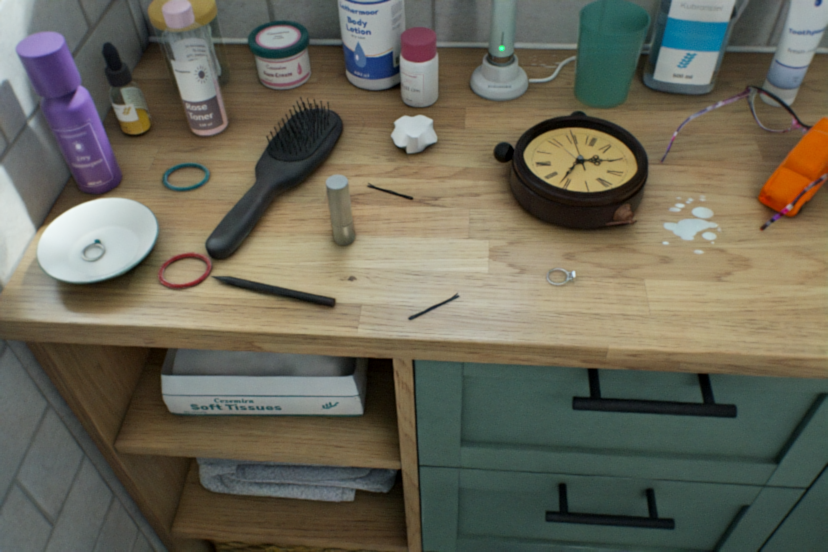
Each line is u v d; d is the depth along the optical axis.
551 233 0.700
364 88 0.864
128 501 0.966
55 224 0.695
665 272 0.663
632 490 0.830
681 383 0.672
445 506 0.897
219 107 0.797
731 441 0.753
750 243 0.684
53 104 0.680
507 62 0.831
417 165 0.773
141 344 0.659
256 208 0.712
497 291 0.654
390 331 0.628
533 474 0.821
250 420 0.873
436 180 0.756
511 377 0.700
